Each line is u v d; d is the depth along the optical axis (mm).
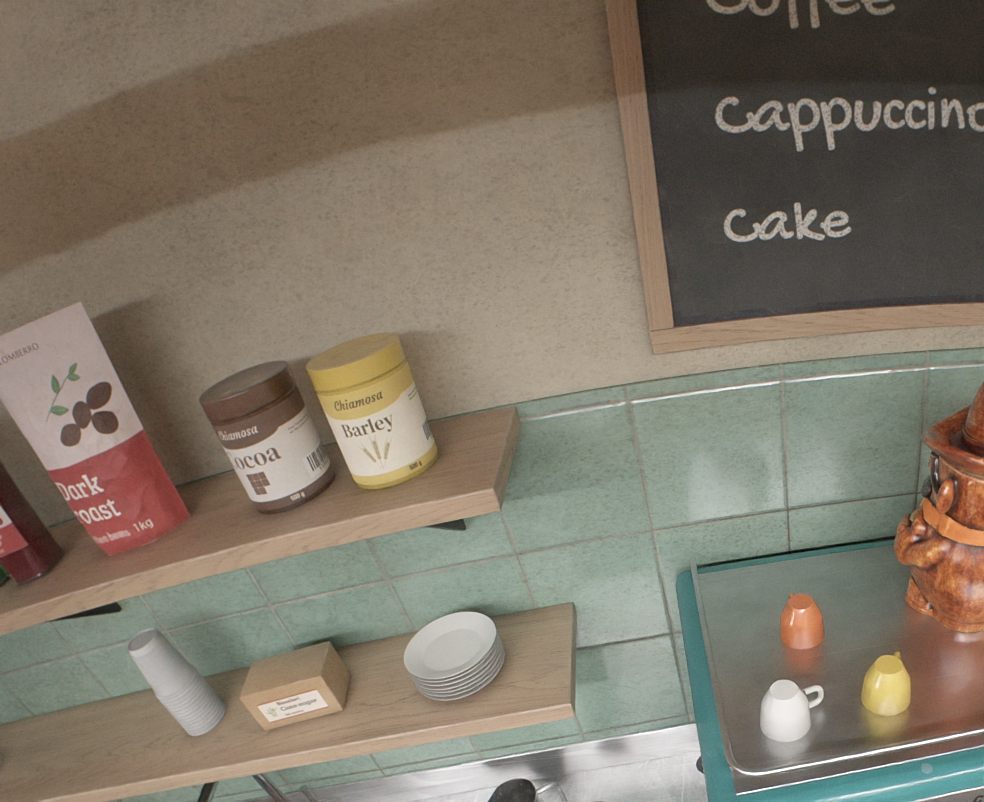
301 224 604
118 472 594
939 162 686
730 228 704
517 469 870
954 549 779
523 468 871
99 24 399
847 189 695
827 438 935
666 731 1282
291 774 1164
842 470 977
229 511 684
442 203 633
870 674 767
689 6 534
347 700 911
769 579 960
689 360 828
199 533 656
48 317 488
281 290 645
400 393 638
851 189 695
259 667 866
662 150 631
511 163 622
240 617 914
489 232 667
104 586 607
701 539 1012
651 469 915
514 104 581
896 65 604
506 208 654
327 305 672
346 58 505
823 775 725
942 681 813
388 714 889
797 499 997
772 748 753
